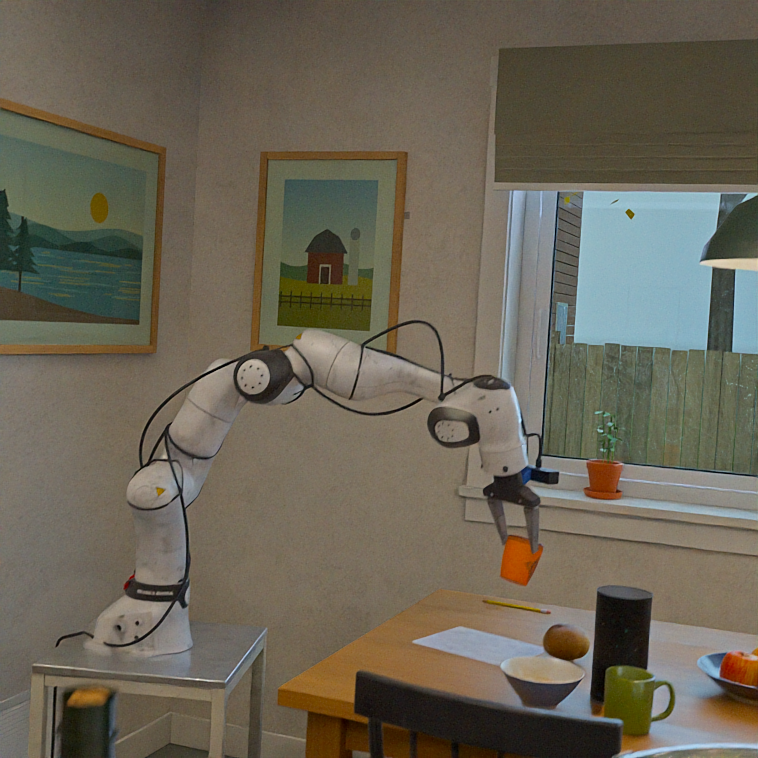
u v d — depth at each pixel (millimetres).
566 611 2702
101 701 556
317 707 1998
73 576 3177
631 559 3151
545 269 3373
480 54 3274
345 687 2049
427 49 3333
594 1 3150
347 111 3431
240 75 3562
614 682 1888
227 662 2296
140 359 3409
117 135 3177
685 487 3229
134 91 3282
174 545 2333
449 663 2231
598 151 3102
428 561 3371
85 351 3112
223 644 2419
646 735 1891
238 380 2232
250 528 3589
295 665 3542
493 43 3259
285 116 3508
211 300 3620
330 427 3478
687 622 3099
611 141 3083
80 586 3211
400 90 3367
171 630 2339
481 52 3273
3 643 2921
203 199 3621
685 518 3060
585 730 1613
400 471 3397
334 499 3479
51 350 2975
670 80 3016
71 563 3164
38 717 2215
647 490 3268
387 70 3380
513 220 3268
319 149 3468
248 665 2392
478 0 3272
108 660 2264
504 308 3266
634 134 3060
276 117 3519
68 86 3003
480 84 3276
